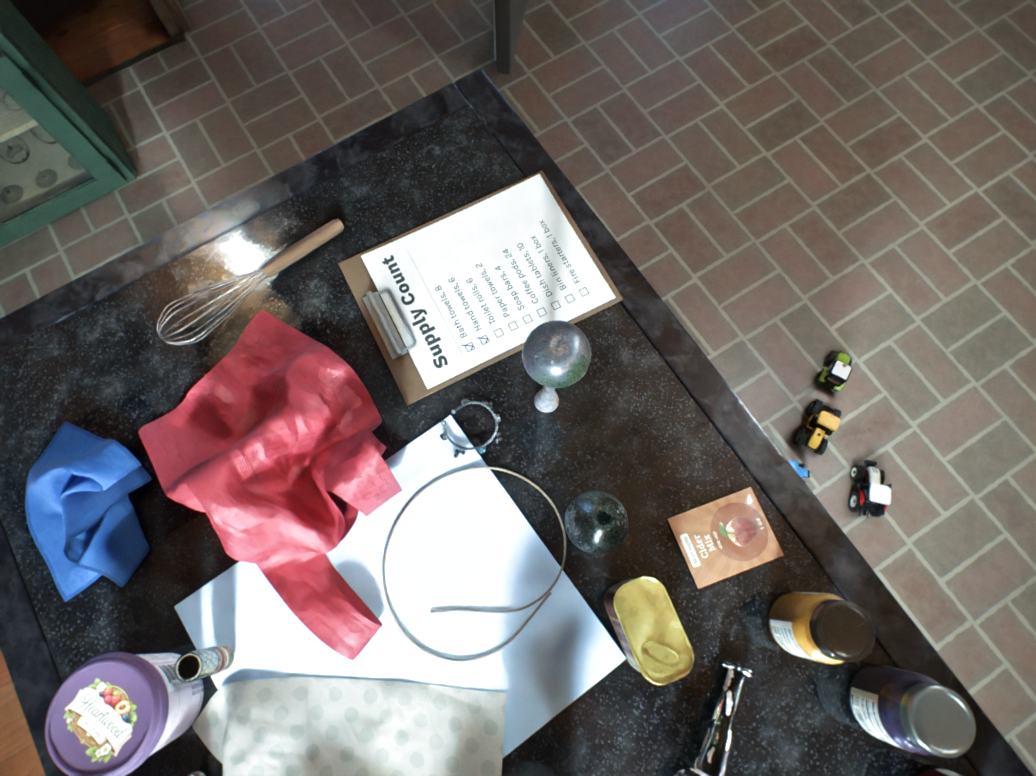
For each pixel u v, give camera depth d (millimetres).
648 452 771
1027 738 1485
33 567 750
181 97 2104
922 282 1836
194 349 827
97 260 1929
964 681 1524
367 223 877
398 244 860
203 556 748
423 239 862
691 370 801
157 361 824
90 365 825
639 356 808
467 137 915
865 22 2122
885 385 1747
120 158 1887
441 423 778
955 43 2087
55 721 598
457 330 821
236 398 782
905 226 1891
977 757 666
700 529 735
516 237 859
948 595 1582
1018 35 2089
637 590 648
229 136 2053
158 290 854
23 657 720
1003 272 1839
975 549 1613
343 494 668
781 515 748
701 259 1877
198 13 2211
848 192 1931
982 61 2062
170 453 764
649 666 625
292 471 752
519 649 705
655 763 672
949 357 1766
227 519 675
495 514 750
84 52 2172
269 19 2194
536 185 880
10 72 1484
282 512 698
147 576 743
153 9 2071
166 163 2028
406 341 818
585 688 692
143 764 685
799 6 2150
